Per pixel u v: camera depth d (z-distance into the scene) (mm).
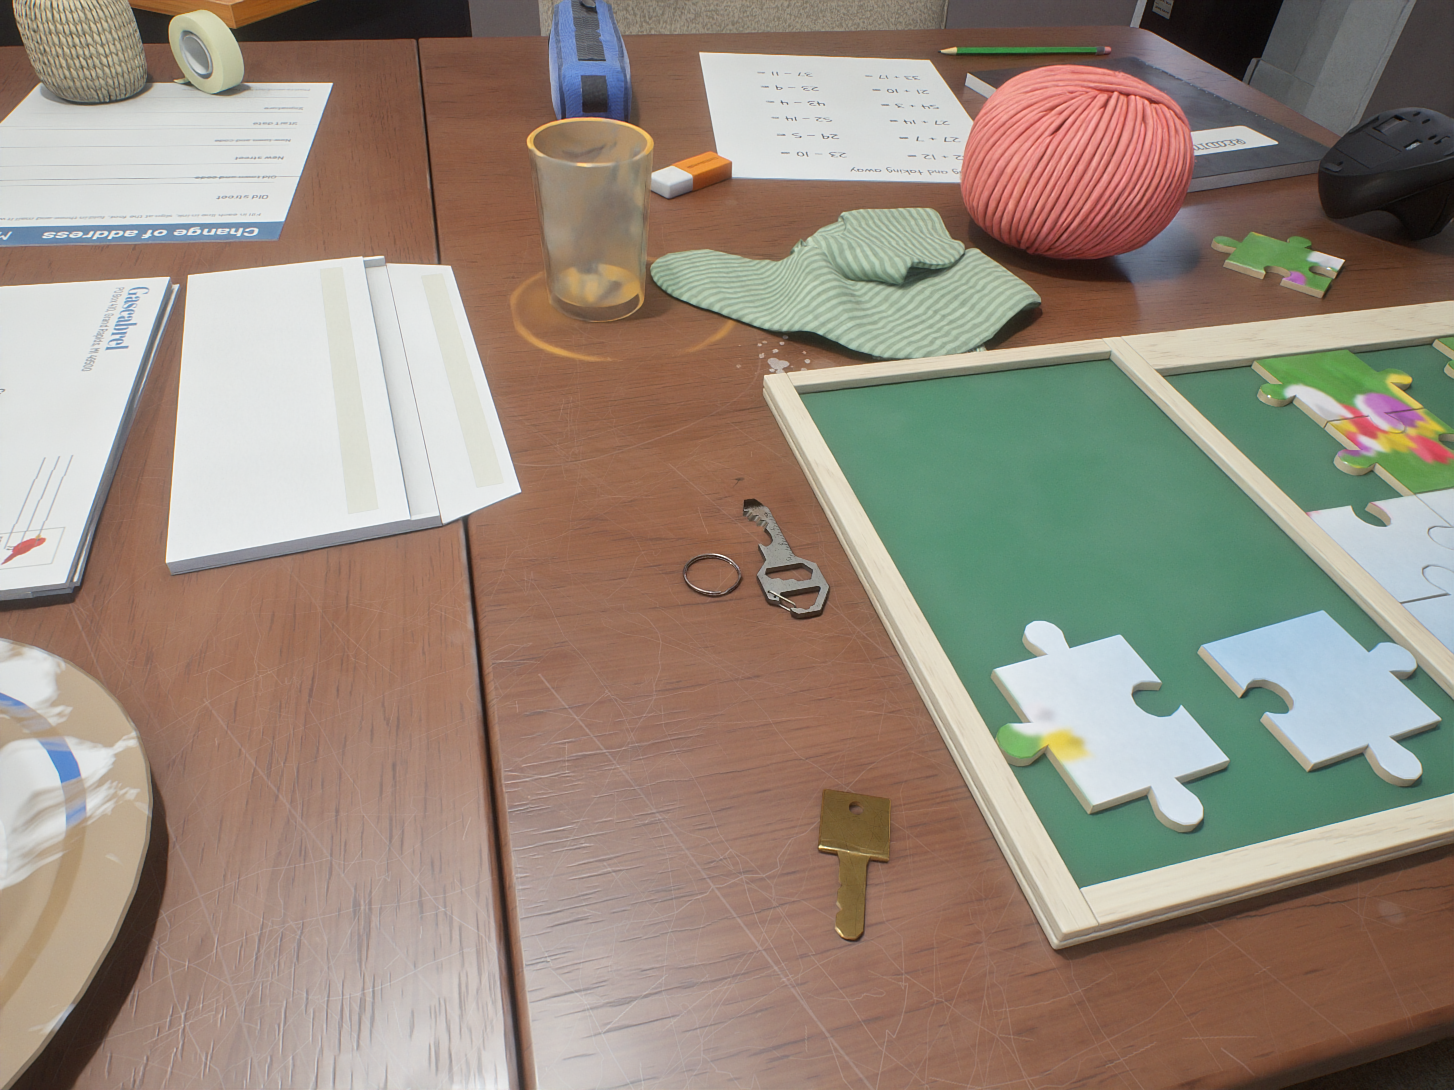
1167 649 387
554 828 322
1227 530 442
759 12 1072
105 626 375
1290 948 305
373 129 743
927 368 516
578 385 508
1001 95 604
